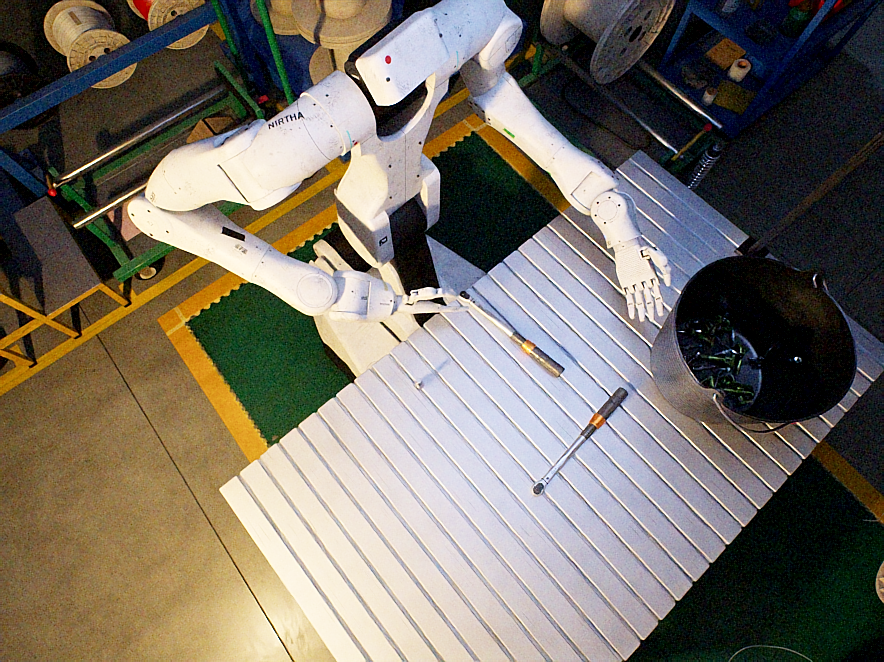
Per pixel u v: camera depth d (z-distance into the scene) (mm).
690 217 1304
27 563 1771
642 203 1320
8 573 1761
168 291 2127
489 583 1028
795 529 1778
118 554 1778
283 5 2386
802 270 996
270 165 726
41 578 1754
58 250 1972
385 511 1066
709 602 1702
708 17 1975
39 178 2271
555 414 1132
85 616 1713
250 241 937
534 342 1191
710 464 1103
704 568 1022
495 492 1077
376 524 1057
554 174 1146
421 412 1137
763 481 1082
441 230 2208
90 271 1938
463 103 2457
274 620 1702
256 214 2253
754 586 1717
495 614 998
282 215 2249
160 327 2071
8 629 1702
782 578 1725
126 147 1978
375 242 1104
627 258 1128
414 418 1145
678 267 1257
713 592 1713
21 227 2009
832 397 928
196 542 1789
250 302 2100
